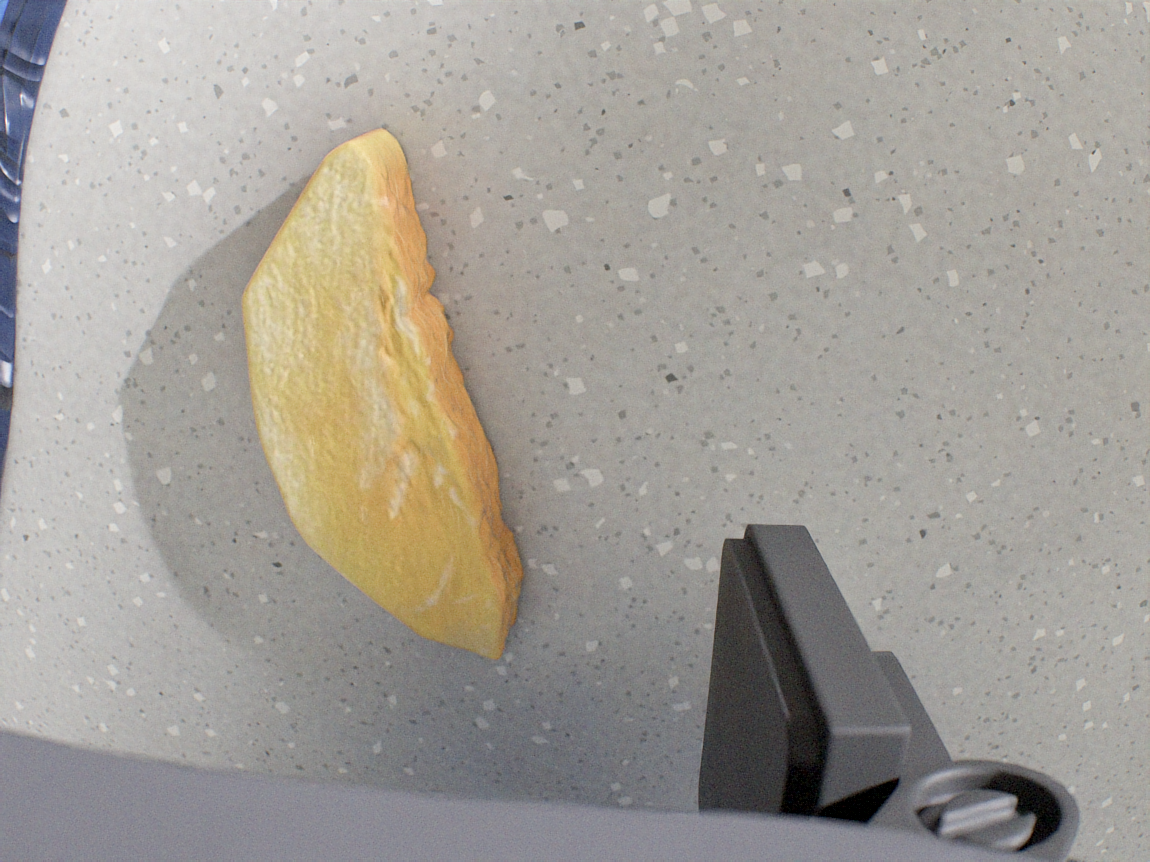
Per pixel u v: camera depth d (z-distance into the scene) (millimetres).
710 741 99
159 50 175
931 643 208
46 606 231
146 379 203
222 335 197
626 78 171
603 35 168
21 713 248
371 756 236
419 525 192
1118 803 223
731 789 84
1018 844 53
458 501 189
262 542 215
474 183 181
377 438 185
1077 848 230
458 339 193
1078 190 168
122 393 205
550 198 180
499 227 183
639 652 216
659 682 218
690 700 219
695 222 179
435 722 229
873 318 183
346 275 174
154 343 199
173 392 203
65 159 186
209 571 220
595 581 210
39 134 184
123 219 190
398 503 191
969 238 175
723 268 182
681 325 187
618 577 209
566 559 208
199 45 175
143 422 207
